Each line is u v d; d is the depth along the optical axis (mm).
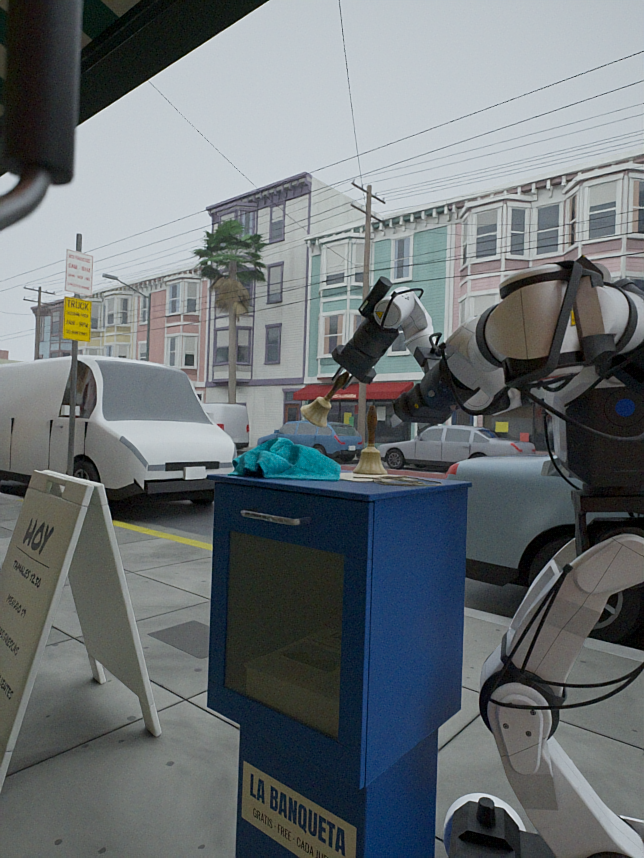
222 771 1763
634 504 992
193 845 1449
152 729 1945
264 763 1154
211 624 1173
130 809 1576
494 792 1705
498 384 908
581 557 1003
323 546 986
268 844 1139
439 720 1133
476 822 1267
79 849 1423
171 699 2213
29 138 222
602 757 1912
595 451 975
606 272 1025
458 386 963
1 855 1395
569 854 1023
